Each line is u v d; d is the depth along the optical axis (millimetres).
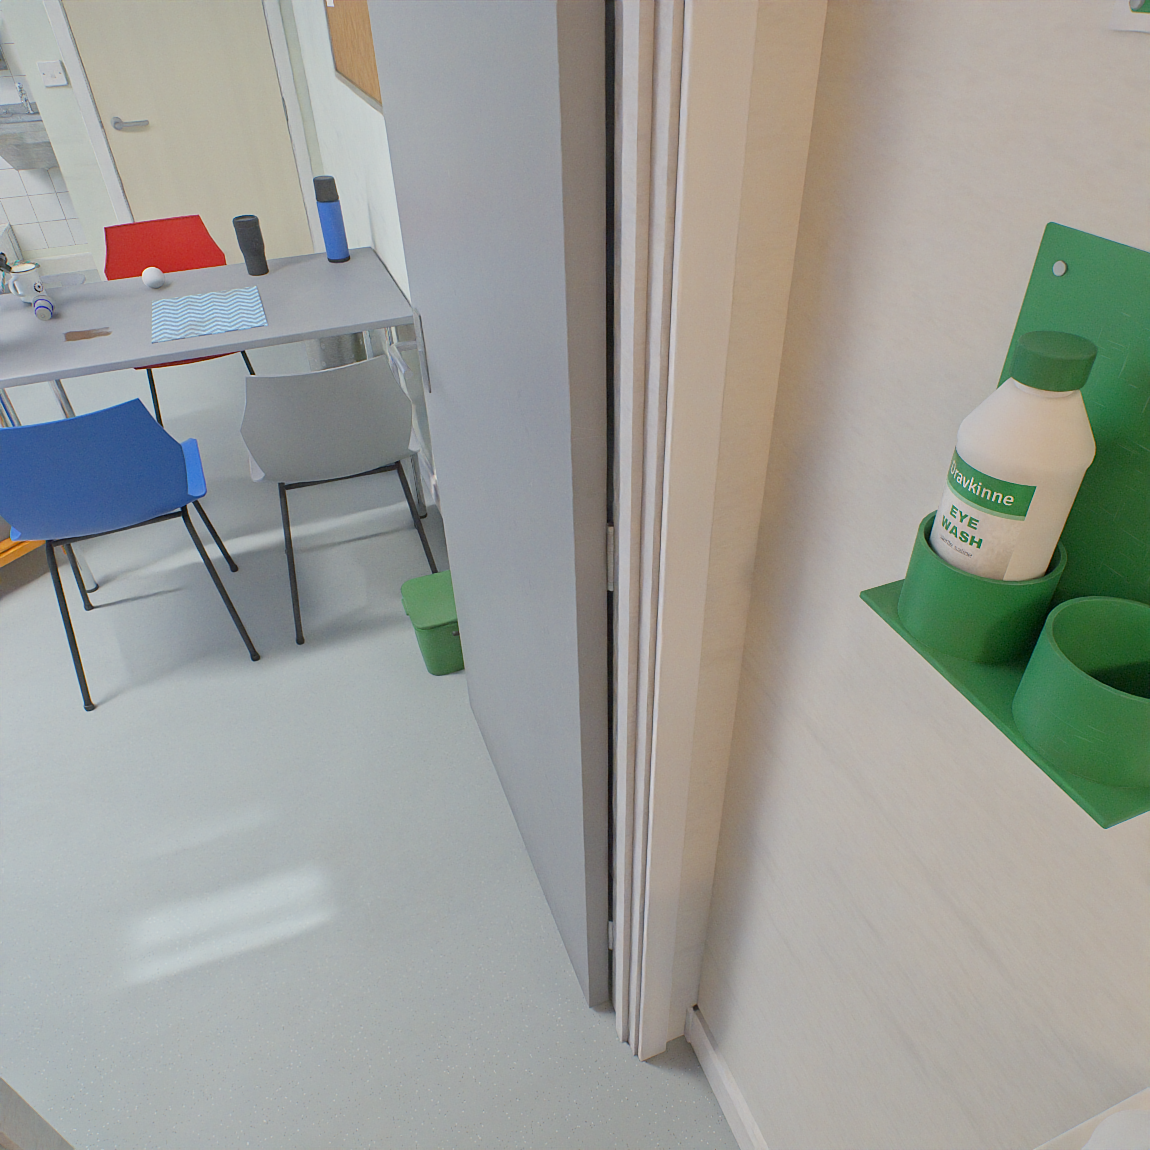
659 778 1030
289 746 2116
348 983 1633
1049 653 429
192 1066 1519
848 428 686
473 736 2128
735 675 991
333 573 2687
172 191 3830
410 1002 1601
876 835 795
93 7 3379
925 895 743
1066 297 465
